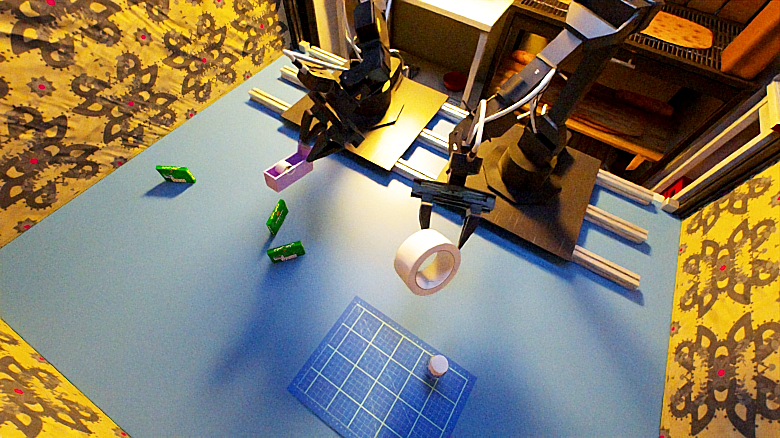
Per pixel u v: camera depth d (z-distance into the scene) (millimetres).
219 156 878
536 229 778
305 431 563
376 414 581
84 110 716
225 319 654
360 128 921
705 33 1156
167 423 556
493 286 731
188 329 639
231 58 972
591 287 746
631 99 1521
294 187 840
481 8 1284
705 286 674
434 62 2061
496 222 781
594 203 879
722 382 535
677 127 1489
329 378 607
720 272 655
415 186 560
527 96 495
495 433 581
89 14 649
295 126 959
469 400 606
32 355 579
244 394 587
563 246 757
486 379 627
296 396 588
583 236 819
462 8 1273
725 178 742
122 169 834
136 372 594
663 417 608
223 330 642
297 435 560
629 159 1871
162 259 712
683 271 760
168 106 875
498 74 1625
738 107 1099
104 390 576
